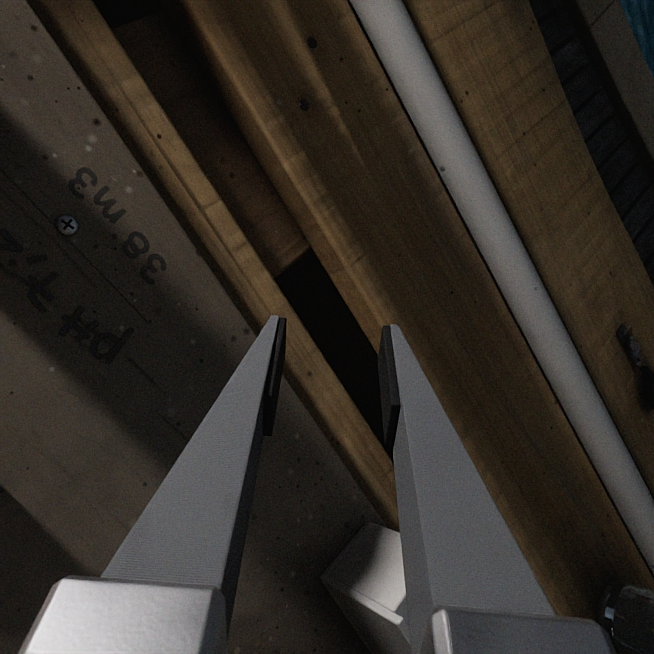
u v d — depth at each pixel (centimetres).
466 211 35.3
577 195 42.4
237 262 26.1
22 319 19.6
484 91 37.3
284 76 28.5
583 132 176.5
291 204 29.7
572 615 37.6
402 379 11.9
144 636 6.6
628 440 43.4
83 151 21.3
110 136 21.9
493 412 35.1
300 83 29.0
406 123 33.0
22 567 19.0
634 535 43.0
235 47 27.1
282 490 24.7
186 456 9.5
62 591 7.0
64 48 22.7
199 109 28.1
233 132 29.1
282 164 28.2
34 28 20.7
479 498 9.1
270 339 13.1
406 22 32.1
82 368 20.6
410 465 9.8
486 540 8.3
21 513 19.1
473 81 36.8
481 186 34.7
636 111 189.9
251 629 23.3
